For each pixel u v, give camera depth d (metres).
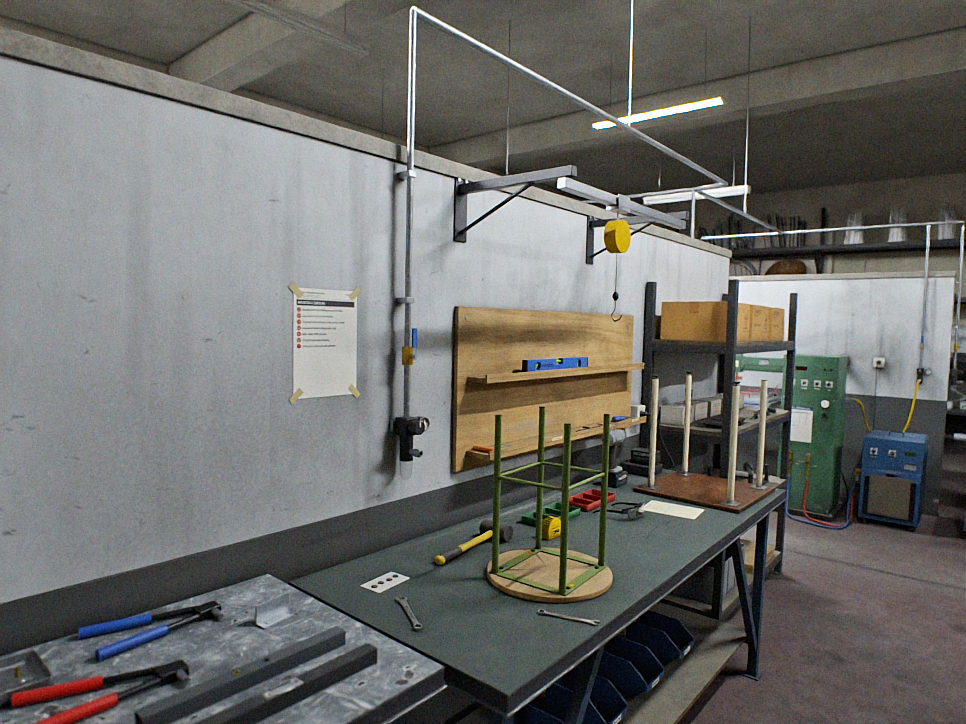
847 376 5.527
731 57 5.593
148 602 1.362
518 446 2.191
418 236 1.939
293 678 1.062
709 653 2.531
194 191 1.393
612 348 2.908
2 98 1.102
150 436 1.350
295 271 1.609
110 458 1.288
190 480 1.425
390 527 1.918
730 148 8.470
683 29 5.092
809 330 5.723
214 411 1.461
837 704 2.489
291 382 1.619
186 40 5.442
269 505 1.588
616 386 2.961
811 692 2.577
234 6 4.837
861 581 3.753
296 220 1.602
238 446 1.513
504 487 2.357
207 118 1.404
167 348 1.368
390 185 1.838
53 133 1.170
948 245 9.154
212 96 1.399
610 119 2.721
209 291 1.435
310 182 1.627
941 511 5.246
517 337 2.332
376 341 1.833
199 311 1.419
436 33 5.288
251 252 1.510
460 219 2.073
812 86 5.550
